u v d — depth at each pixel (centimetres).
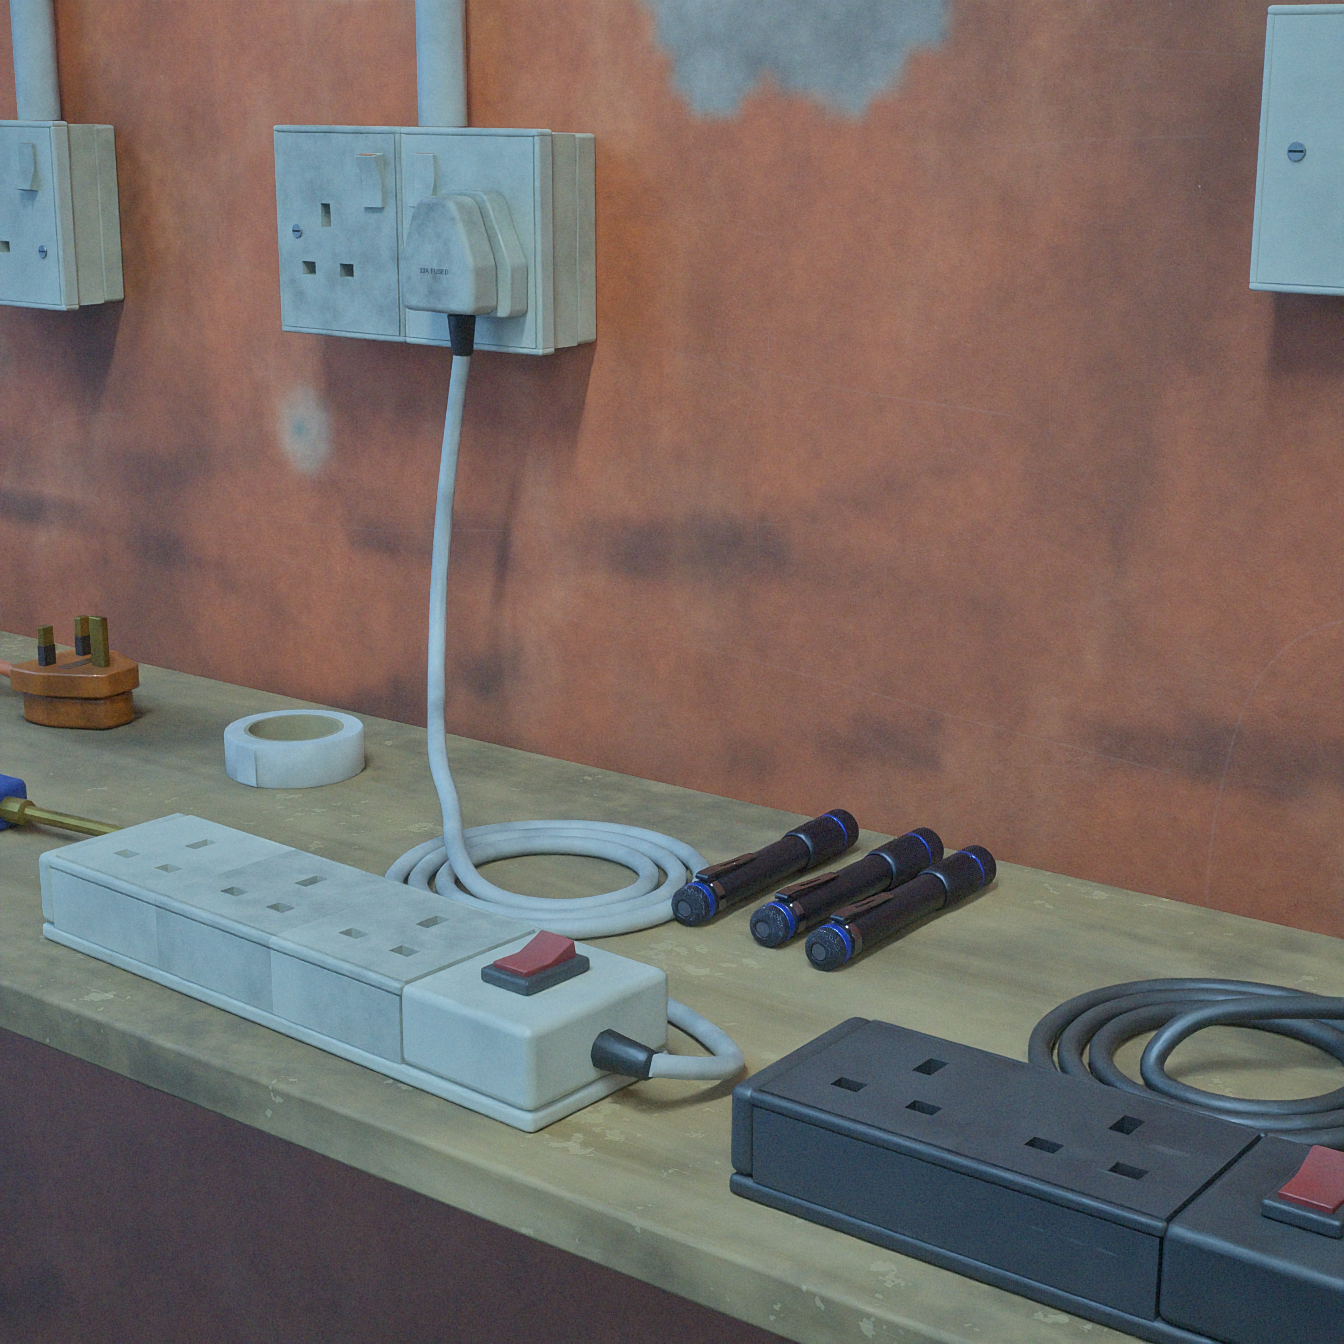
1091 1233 51.7
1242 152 72.6
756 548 87.6
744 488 87.4
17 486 115.3
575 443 92.1
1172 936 76.1
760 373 85.8
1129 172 75.1
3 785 86.4
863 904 74.7
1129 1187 52.2
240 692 106.4
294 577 104.0
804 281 83.8
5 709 103.5
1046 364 78.4
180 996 70.9
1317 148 68.1
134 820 87.9
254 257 101.3
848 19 80.4
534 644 95.8
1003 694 82.2
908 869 80.2
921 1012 69.8
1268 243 69.6
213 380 104.6
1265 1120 61.1
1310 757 75.4
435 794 91.2
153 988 71.5
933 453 81.9
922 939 75.8
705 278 86.5
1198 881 78.9
